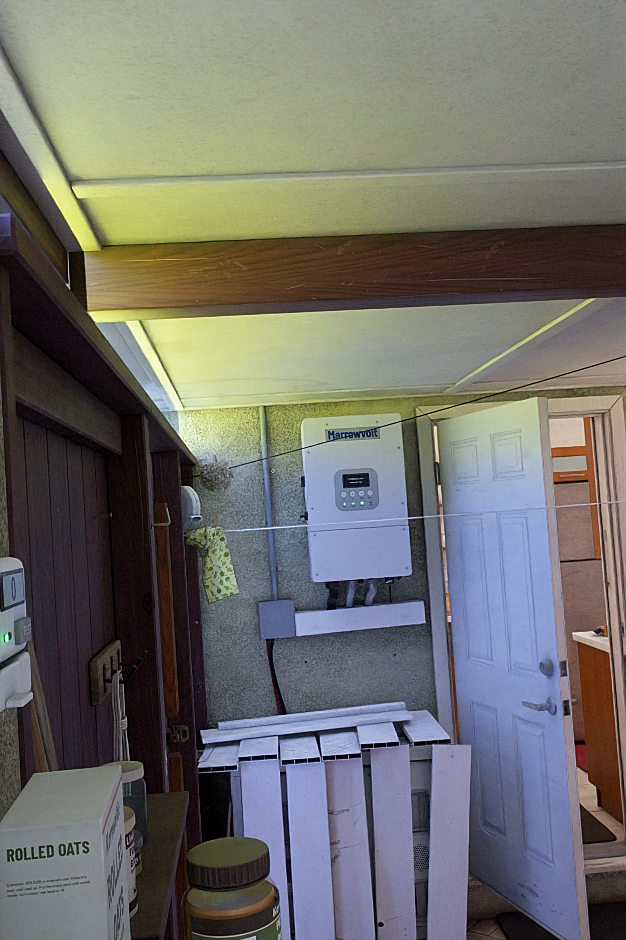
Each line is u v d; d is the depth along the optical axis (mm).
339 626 4000
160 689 2036
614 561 4252
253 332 2537
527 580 3524
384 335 2709
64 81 1049
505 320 2605
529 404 3449
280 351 2858
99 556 1865
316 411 4150
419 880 3552
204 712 3996
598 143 1340
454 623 4089
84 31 946
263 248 1684
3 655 513
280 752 3503
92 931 561
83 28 940
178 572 3140
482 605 3850
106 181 1353
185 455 3409
